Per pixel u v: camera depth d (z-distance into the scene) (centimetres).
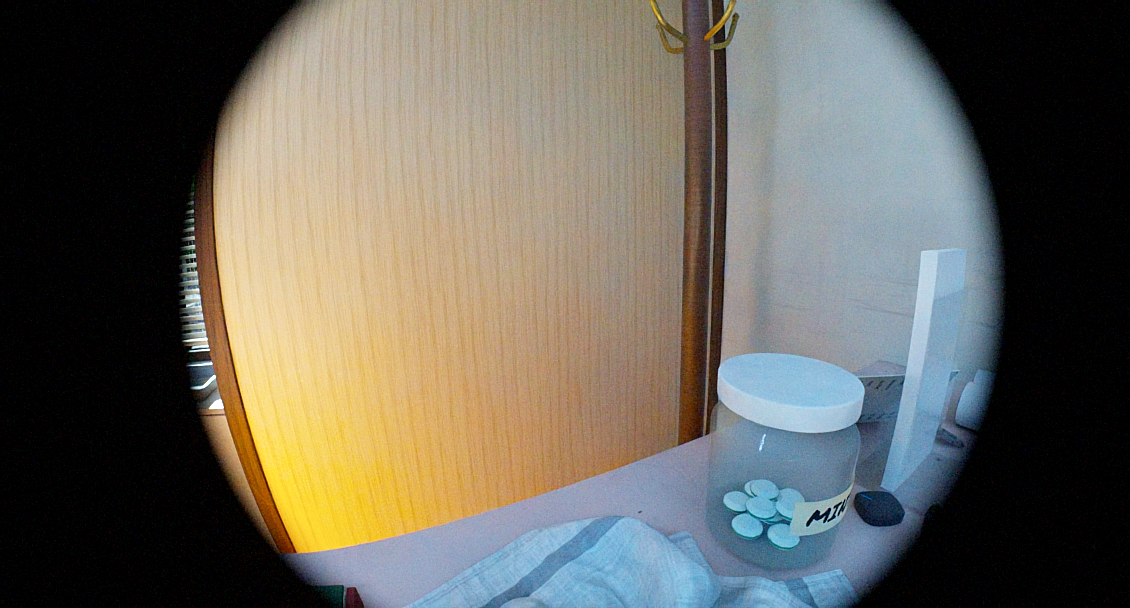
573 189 66.7
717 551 22.9
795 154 67.4
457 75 54.8
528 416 68.6
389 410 56.9
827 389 20.9
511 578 21.0
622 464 81.0
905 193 50.8
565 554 22.0
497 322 63.5
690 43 52.1
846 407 19.0
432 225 56.5
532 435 69.6
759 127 74.0
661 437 85.4
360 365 54.1
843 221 60.6
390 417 57.1
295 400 50.1
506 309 63.9
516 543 23.5
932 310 23.2
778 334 75.0
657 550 18.9
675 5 71.4
